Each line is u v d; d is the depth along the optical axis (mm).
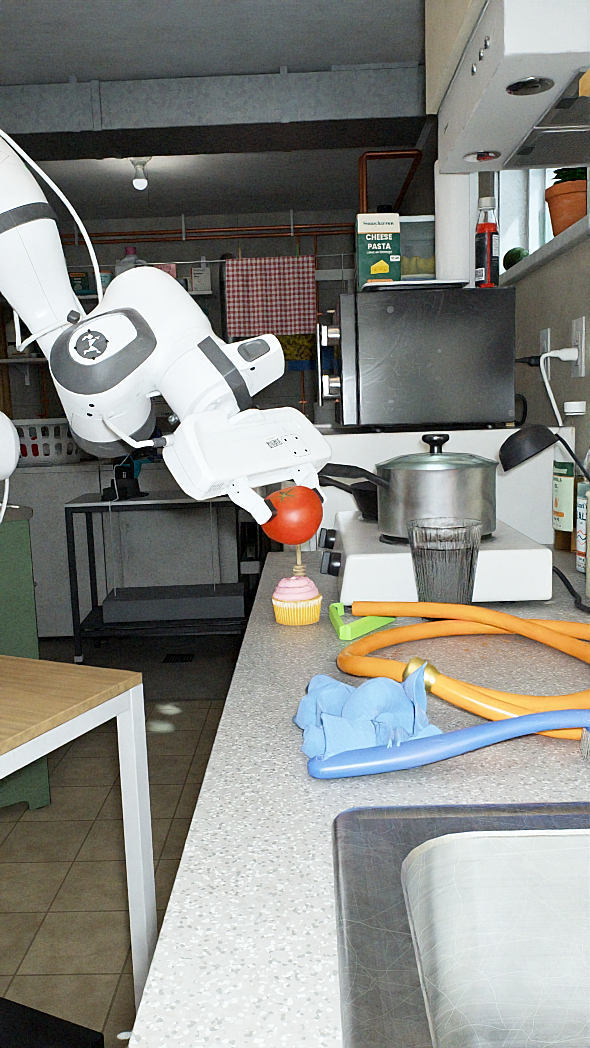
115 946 1892
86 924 1977
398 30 2570
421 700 678
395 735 630
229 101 2827
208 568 4336
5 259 942
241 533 4652
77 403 876
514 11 967
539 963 521
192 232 4890
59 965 1833
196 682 3714
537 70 1023
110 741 3078
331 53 2720
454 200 1709
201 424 824
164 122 2840
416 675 653
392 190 4488
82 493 4323
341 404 1611
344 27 2536
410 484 1111
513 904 519
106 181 4124
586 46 971
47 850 2321
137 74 2835
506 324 1574
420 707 680
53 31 2496
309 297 4008
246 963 407
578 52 974
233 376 864
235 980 395
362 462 1591
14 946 1904
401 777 604
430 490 1101
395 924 429
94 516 4338
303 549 1616
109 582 4388
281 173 4090
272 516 827
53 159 3155
